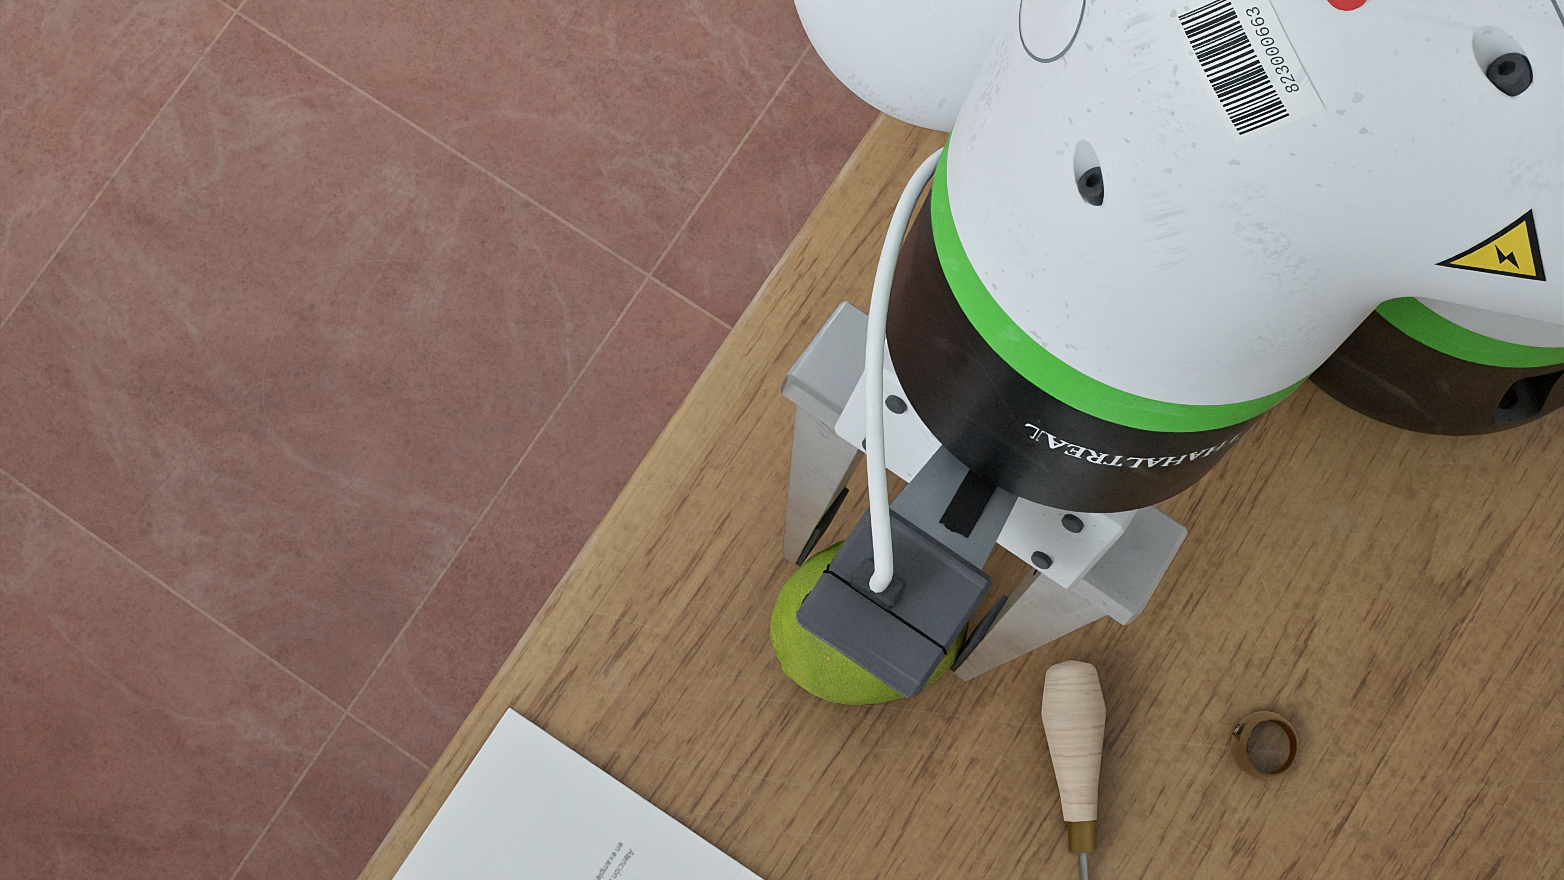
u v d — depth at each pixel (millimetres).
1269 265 381
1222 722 689
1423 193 358
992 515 498
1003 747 689
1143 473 472
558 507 1477
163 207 1526
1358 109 347
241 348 1503
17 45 1553
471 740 691
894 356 497
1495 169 354
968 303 446
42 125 1540
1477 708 689
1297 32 341
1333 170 356
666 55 1545
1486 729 688
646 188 1524
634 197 1523
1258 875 679
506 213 1521
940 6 507
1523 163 353
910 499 492
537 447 1486
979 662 652
